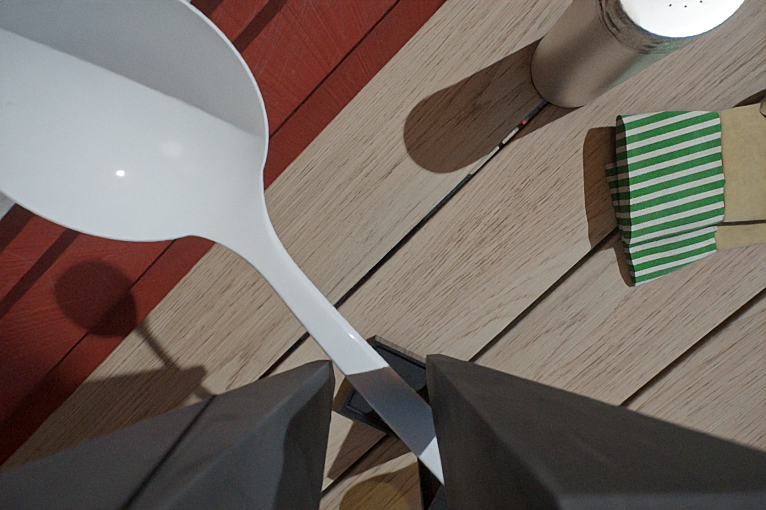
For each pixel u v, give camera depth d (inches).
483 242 13.34
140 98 4.19
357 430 14.30
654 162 11.78
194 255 17.06
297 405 2.73
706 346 13.24
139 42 3.76
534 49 12.62
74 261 10.39
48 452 15.16
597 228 13.06
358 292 13.79
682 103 12.51
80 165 4.03
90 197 4.05
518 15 12.54
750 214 12.05
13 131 3.52
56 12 3.26
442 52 12.80
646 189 11.87
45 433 15.09
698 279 13.02
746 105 12.41
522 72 12.71
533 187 13.05
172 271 16.61
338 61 12.59
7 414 14.65
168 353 14.46
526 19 12.54
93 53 3.70
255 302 14.05
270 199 13.64
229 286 14.05
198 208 4.53
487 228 13.28
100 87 3.95
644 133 11.83
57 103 3.76
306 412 3.00
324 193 13.50
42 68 3.53
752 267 12.88
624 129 11.85
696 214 11.88
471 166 13.11
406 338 13.84
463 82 12.85
